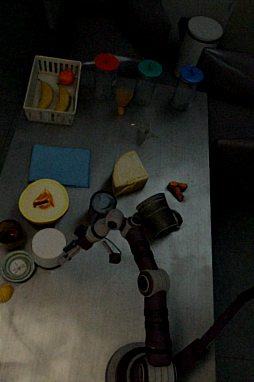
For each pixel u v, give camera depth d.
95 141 1.320
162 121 1.422
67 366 0.938
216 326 0.909
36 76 1.400
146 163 1.307
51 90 1.367
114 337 0.992
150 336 0.726
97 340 0.981
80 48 2.103
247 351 1.860
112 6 2.318
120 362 0.865
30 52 2.701
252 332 1.913
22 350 0.940
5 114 2.373
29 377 0.912
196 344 0.880
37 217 1.042
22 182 1.187
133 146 1.336
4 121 2.343
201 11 2.634
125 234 0.824
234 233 2.200
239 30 2.774
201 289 1.101
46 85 1.362
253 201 2.343
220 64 1.933
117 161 1.193
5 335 0.951
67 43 2.128
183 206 1.240
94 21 2.215
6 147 2.246
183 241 1.173
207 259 1.155
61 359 0.944
